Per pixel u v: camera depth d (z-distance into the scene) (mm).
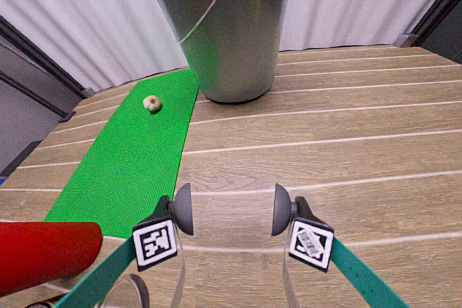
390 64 318
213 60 210
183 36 190
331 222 152
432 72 274
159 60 471
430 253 114
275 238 155
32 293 150
